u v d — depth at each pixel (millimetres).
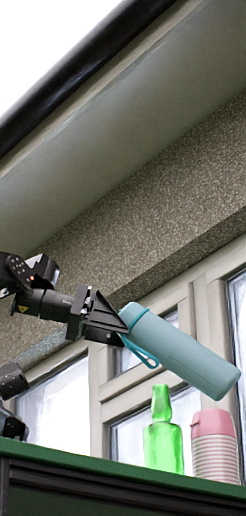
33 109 3253
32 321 3813
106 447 3368
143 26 2936
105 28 2965
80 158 3485
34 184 3611
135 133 3372
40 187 3628
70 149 3440
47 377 3823
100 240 3599
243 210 3011
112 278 3453
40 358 3848
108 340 1918
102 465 1287
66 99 3261
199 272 3233
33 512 1433
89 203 3721
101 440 3373
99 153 3463
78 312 1859
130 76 3125
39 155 3465
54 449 1257
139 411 3280
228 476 1558
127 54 3023
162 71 3107
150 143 3421
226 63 3079
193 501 1364
